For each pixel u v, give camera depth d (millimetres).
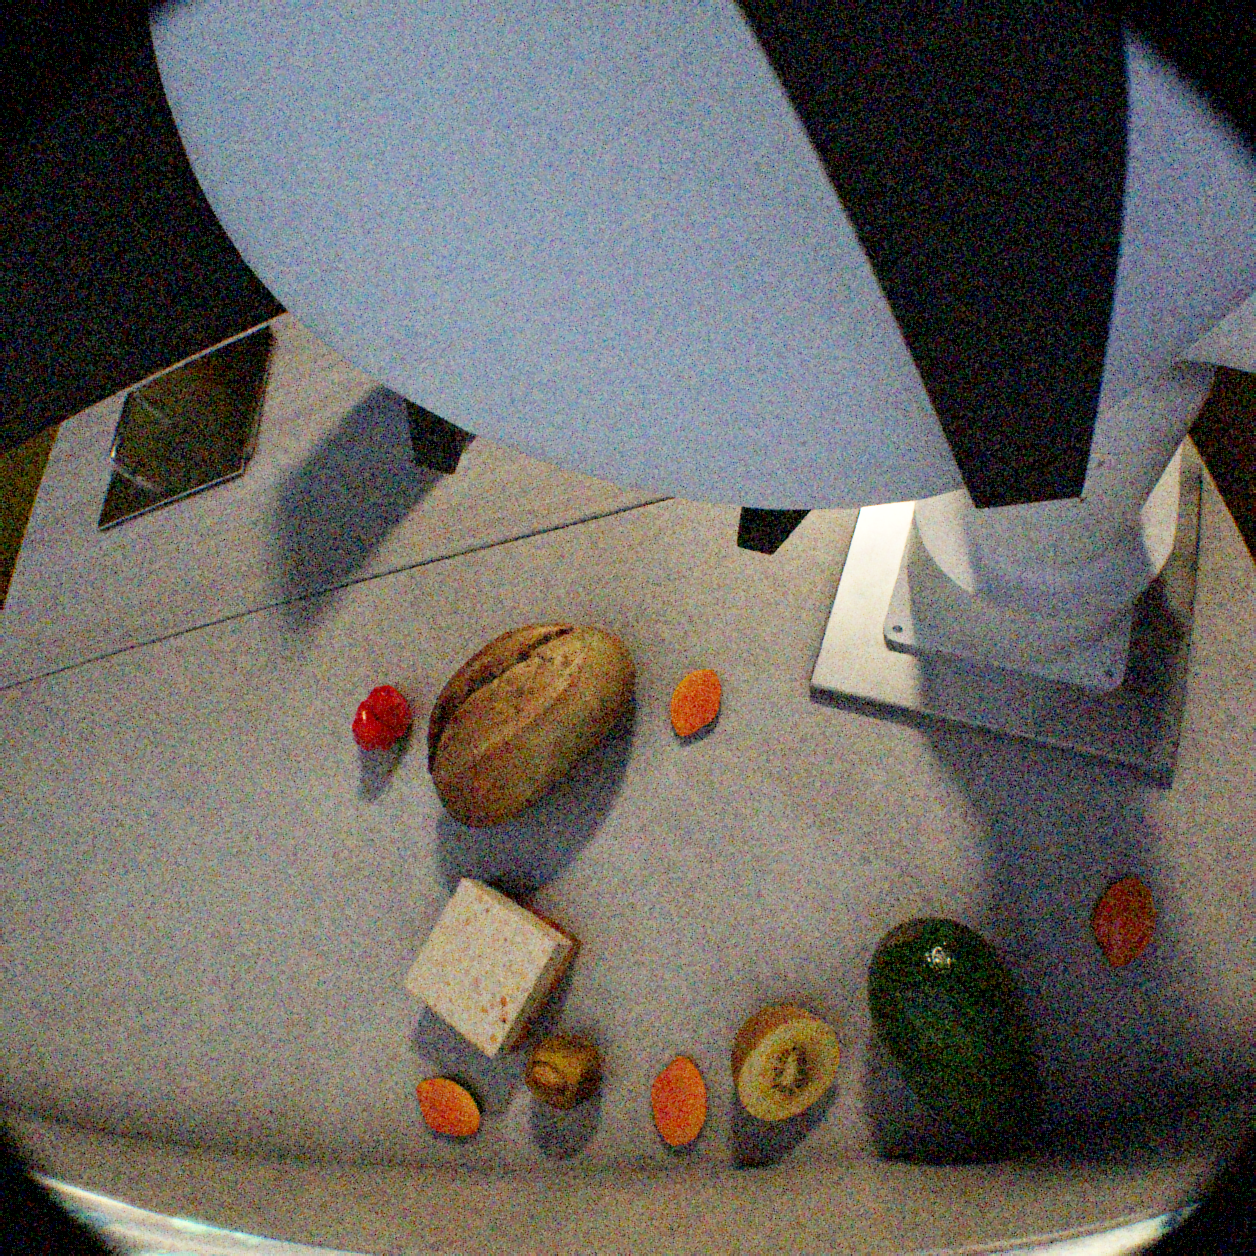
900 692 393
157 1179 344
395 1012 422
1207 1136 239
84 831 559
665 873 405
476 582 524
